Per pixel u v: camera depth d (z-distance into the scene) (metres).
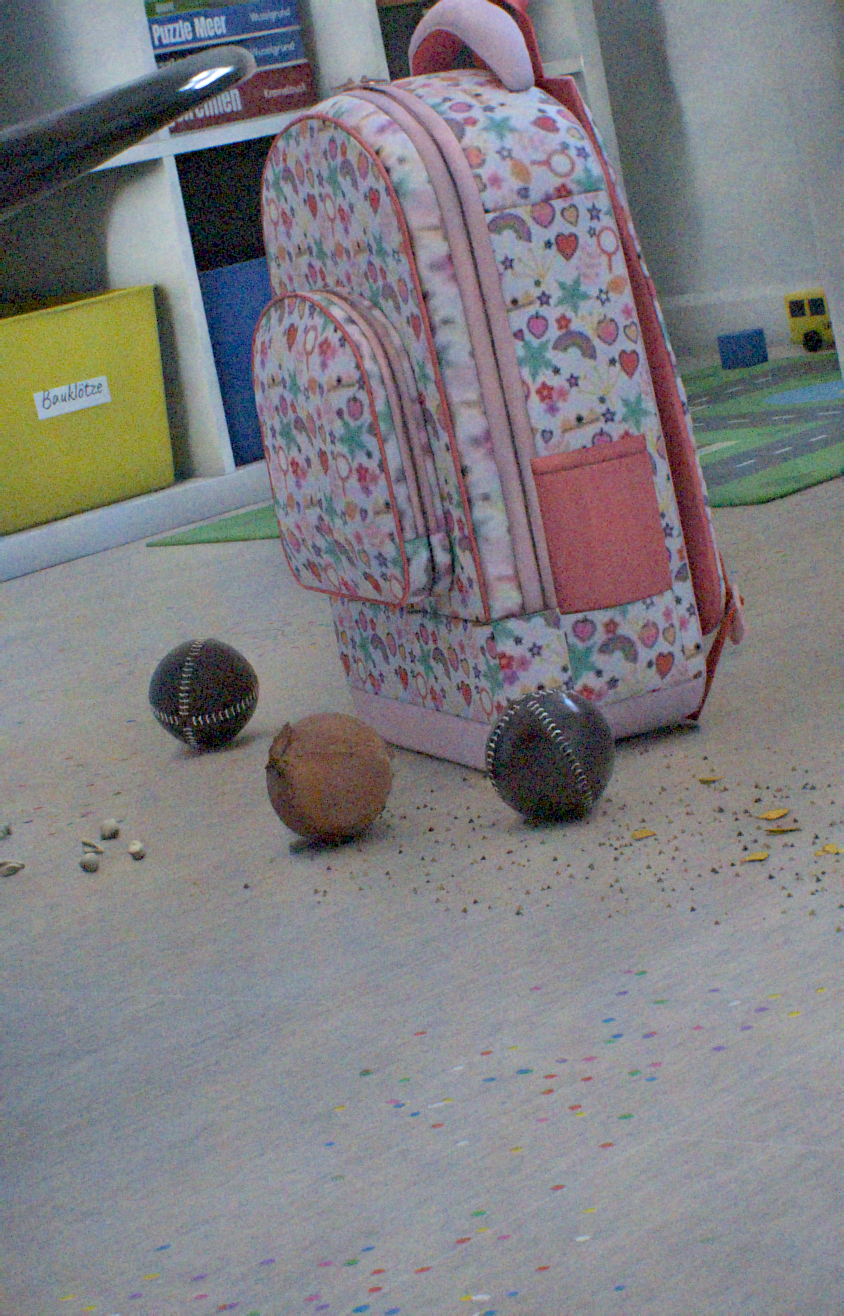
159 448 3.849
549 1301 1.318
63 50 3.885
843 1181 1.389
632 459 2.222
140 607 3.288
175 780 2.438
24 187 1.537
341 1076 1.658
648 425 2.238
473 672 2.248
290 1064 1.693
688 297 4.618
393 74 4.228
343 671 2.745
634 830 2.040
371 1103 1.606
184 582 3.399
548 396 2.209
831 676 2.377
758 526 3.085
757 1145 1.450
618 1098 1.546
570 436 2.214
